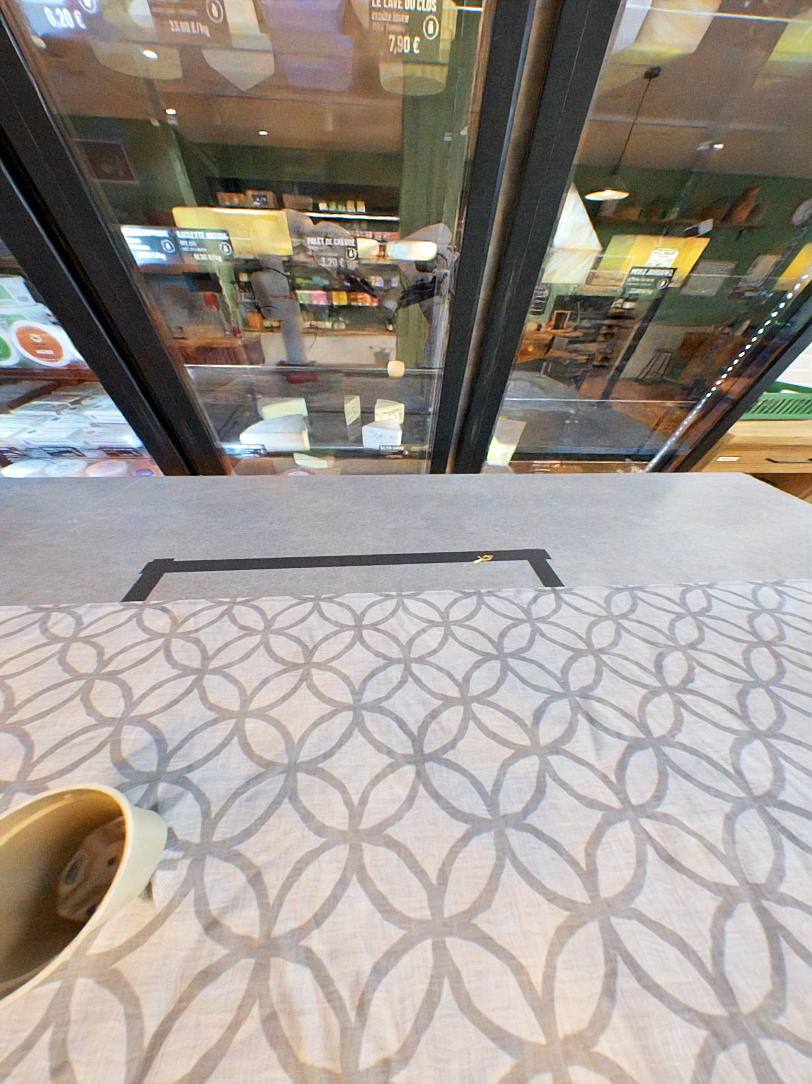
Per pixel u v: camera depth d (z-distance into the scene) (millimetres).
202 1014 175
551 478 724
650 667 351
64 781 256
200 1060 165
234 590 427
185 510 579
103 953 190
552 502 637
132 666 336
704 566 492
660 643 376
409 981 185
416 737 289
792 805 256
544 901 212
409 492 655
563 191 444
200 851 226
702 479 741
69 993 179
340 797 253
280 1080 161
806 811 253
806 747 291
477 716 305
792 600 438
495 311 553
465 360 618
